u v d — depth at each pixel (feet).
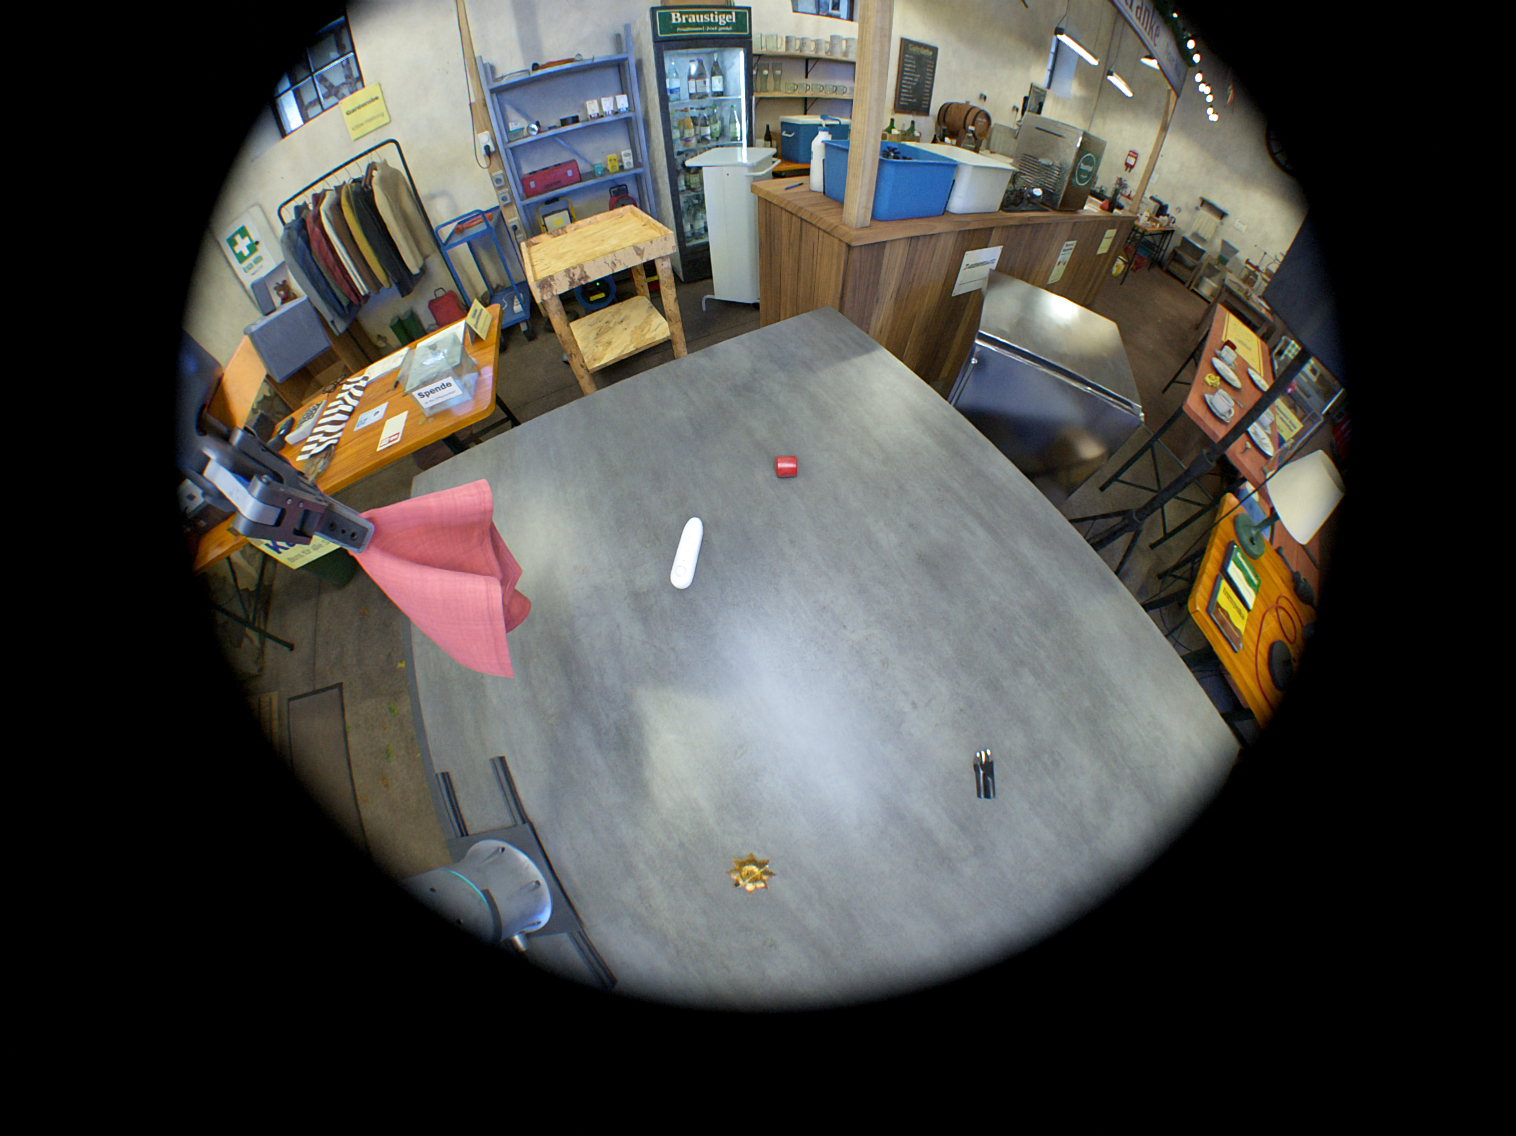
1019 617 1.694
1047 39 8.334
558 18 4.345
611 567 1.976
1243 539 1.457
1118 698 1.252
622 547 2.060
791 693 1.549
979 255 4.268
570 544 2.058
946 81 8.959
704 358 3.149
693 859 0.993
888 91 8.690
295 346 0.259
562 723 1.387
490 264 7.385
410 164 4.792
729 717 1.473
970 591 1.832
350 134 3.500
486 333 3.265
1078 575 1.799
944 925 0.658
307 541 0.326
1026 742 1.237
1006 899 0.680
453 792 1.003
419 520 0.632
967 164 3.220
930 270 4.027
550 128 5.367
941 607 1.790
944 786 1.171
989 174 3.423
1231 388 2.721
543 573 1.925
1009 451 3.762
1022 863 0.799
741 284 7.018
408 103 3.926
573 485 2.334
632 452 2.514
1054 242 5.063
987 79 9.304
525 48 4.498
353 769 1.856
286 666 2.352
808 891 0.881
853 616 1.796
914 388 2.892
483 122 4.497
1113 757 1.037
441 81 4.040
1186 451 5.038
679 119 6.413
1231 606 1.202
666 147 5.977
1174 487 2.227
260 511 0.218
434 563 0.684
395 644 3.175
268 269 3.475
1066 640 1.555
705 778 1.270
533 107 5.513
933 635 1.693
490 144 4.685
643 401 2.831
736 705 1.512
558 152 6.512
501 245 7.249
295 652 2.565
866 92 2.253
